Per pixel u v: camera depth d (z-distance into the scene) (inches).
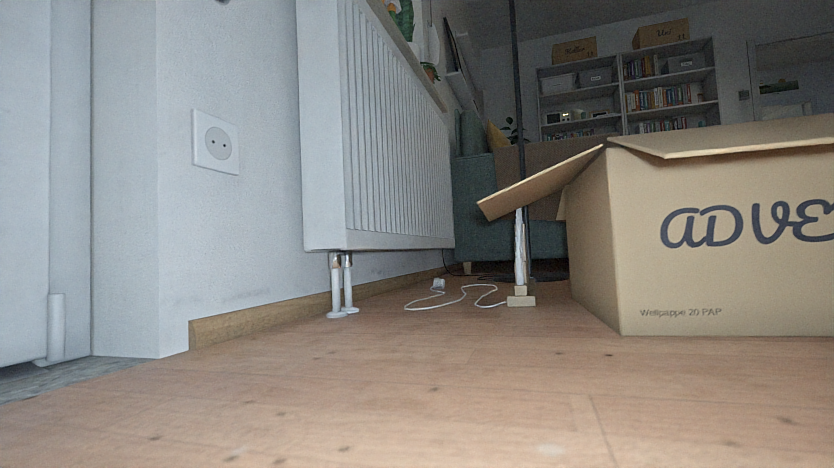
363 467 8.04
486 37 163.22
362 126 31.27
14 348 16.26
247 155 25.00
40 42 17.84
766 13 141.12
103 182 20.05
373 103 33.91
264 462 8.43
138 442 9.70
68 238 19.00
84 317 19.44
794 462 7.46
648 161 18.21
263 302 25.56
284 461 8.43
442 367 14.72
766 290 16.85
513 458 8.10
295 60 31.02
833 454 7.66
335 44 28.23
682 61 139.05
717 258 17.35
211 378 14.78
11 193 16.49
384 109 36.44
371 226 31.96
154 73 19.23
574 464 7.76
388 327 23.33
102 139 20.21
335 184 27.75
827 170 16.52
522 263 29.93
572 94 152.64
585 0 141.78
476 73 130.70
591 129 147.89
